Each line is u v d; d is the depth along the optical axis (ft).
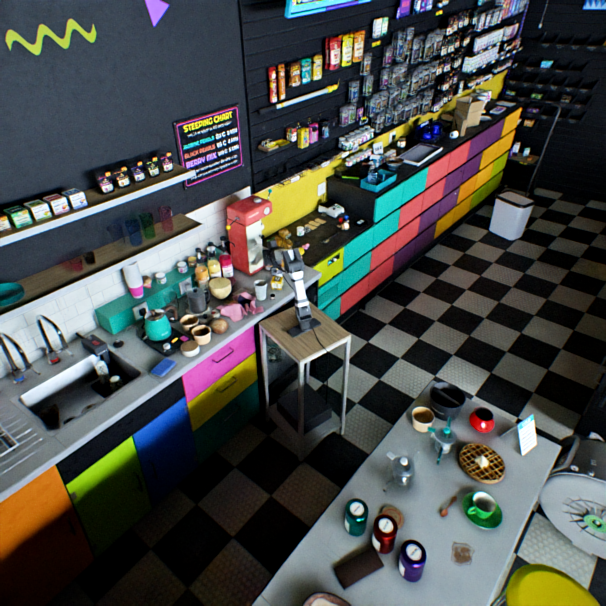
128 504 8.773
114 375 8.801
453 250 17.241
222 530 9.292
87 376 8.709
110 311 8.979
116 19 7.534
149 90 8.286
